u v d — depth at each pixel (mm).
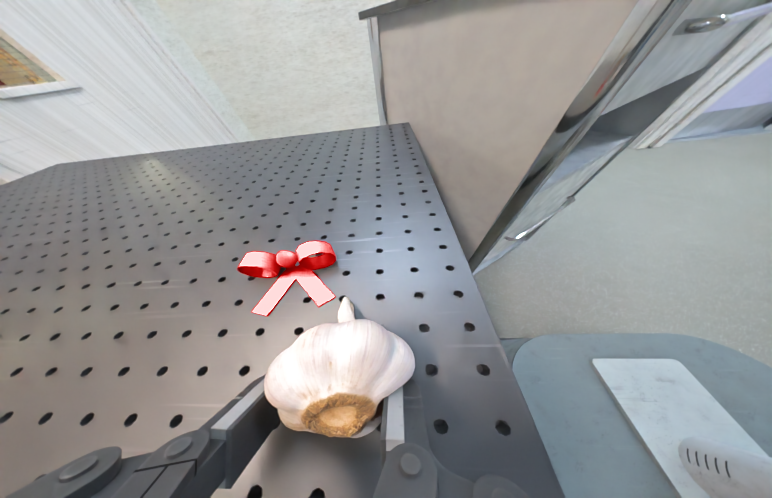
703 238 863
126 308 148
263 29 899
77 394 110
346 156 308
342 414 64
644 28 159
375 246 165
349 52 972
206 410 98
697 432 305
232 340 122
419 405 69
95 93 620
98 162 441
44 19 539
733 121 1404
